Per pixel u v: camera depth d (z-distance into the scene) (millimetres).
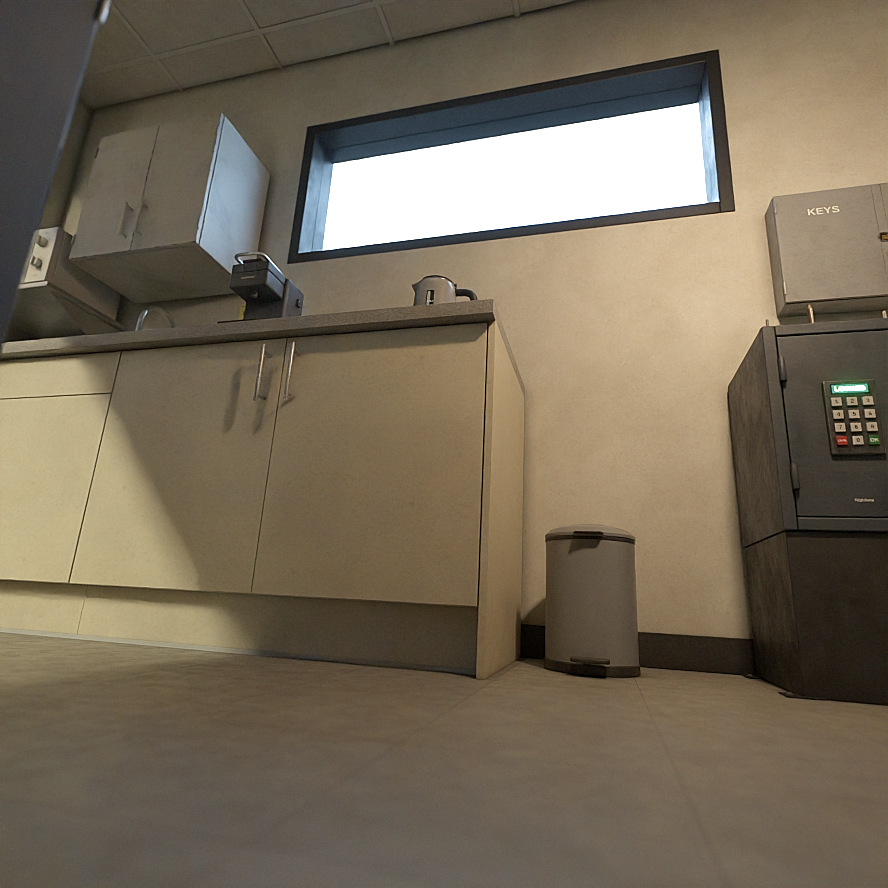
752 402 1531
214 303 2518
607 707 964
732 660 1616
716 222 2003
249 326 1612
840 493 1284
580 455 1900
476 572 1289
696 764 633
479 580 1283
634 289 2014
